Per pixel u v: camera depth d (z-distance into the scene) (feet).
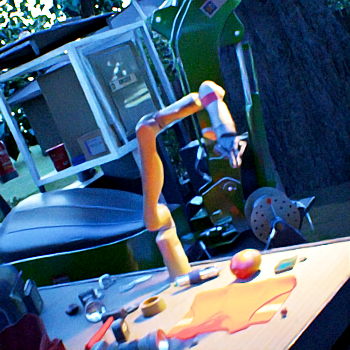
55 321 11.101
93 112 15.504
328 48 26.090
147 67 17.995
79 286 12.529
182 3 15.704
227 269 10.151
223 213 16.163
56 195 15.973
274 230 14.535
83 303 10.851
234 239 16.301
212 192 16.082
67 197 15.673
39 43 16.783
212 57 15.771
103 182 18.472
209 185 16.799
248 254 9.404
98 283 12.213
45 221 15.125
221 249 16.698
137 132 9.904
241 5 25.804
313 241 20.389
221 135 9.100
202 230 16.199
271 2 25.658
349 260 8.621
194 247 16.010
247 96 16.139
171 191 17.846
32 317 9.328
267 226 14.857
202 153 16.103
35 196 16.541
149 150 9.959
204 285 9.890
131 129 16.752
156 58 18.149
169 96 18.334
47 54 15.524
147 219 10.443
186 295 9.793
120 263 14.587
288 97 25.551
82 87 15.422
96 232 14.544
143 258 14.703
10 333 9.426
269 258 9.874
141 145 9.966
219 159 16.082
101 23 17.477
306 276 8.686
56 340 8.804
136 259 14.647
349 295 7.974
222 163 16.098
